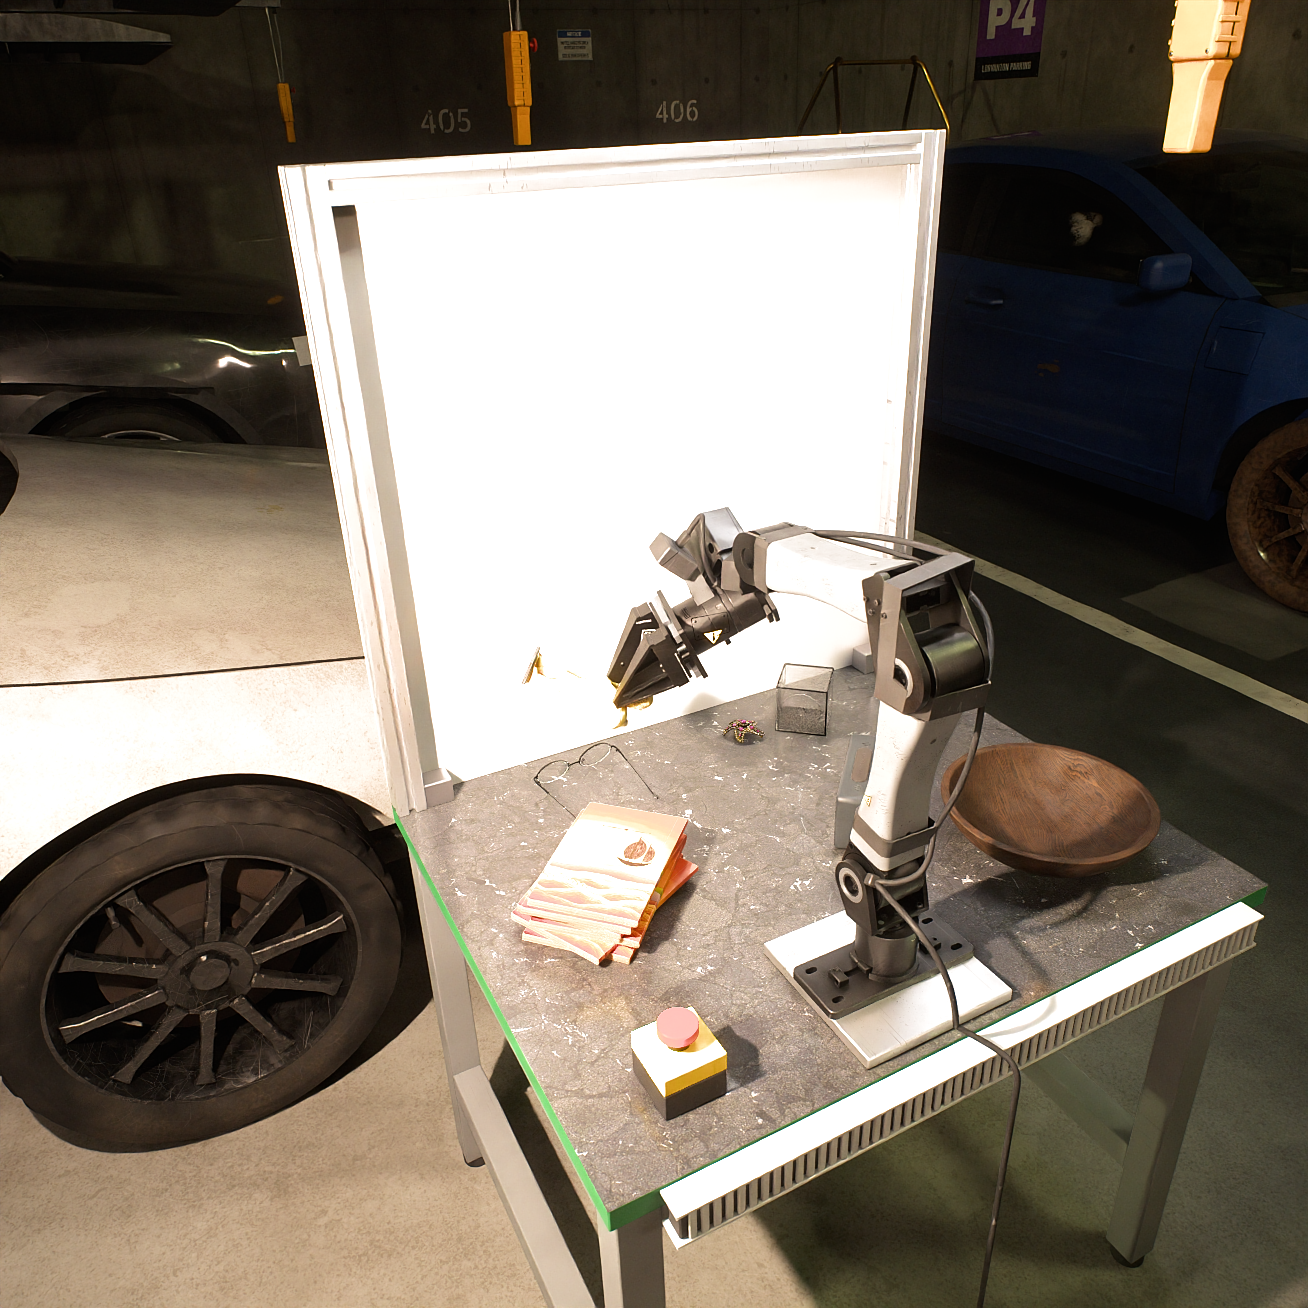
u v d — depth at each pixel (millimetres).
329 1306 1553
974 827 1256
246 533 2042
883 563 976
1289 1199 1645
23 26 5962
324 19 9051
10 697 1463
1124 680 3119
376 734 1703
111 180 8788
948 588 944
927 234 1472
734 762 1527
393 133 9641
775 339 1465
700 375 1432
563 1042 1077
